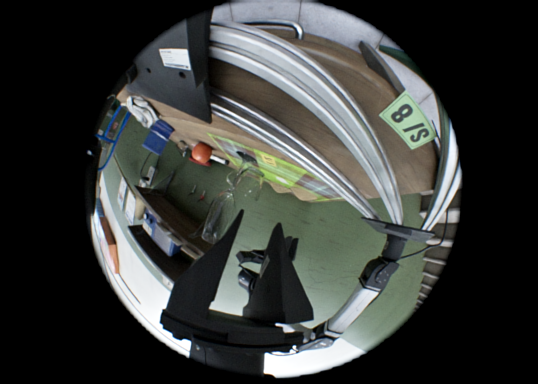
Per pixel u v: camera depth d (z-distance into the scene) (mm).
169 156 595
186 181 571
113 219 508
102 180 578
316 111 56
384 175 71
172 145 606
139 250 489
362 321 394
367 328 352
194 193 562
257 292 78
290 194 563
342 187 149
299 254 521
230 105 93
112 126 1014
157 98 73
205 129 204
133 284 398
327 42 193
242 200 558
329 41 185
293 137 116
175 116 179
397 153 61
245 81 70
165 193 555
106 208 518
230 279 497
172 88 57
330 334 129
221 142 246
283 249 78
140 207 387
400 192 99
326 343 108
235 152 280
